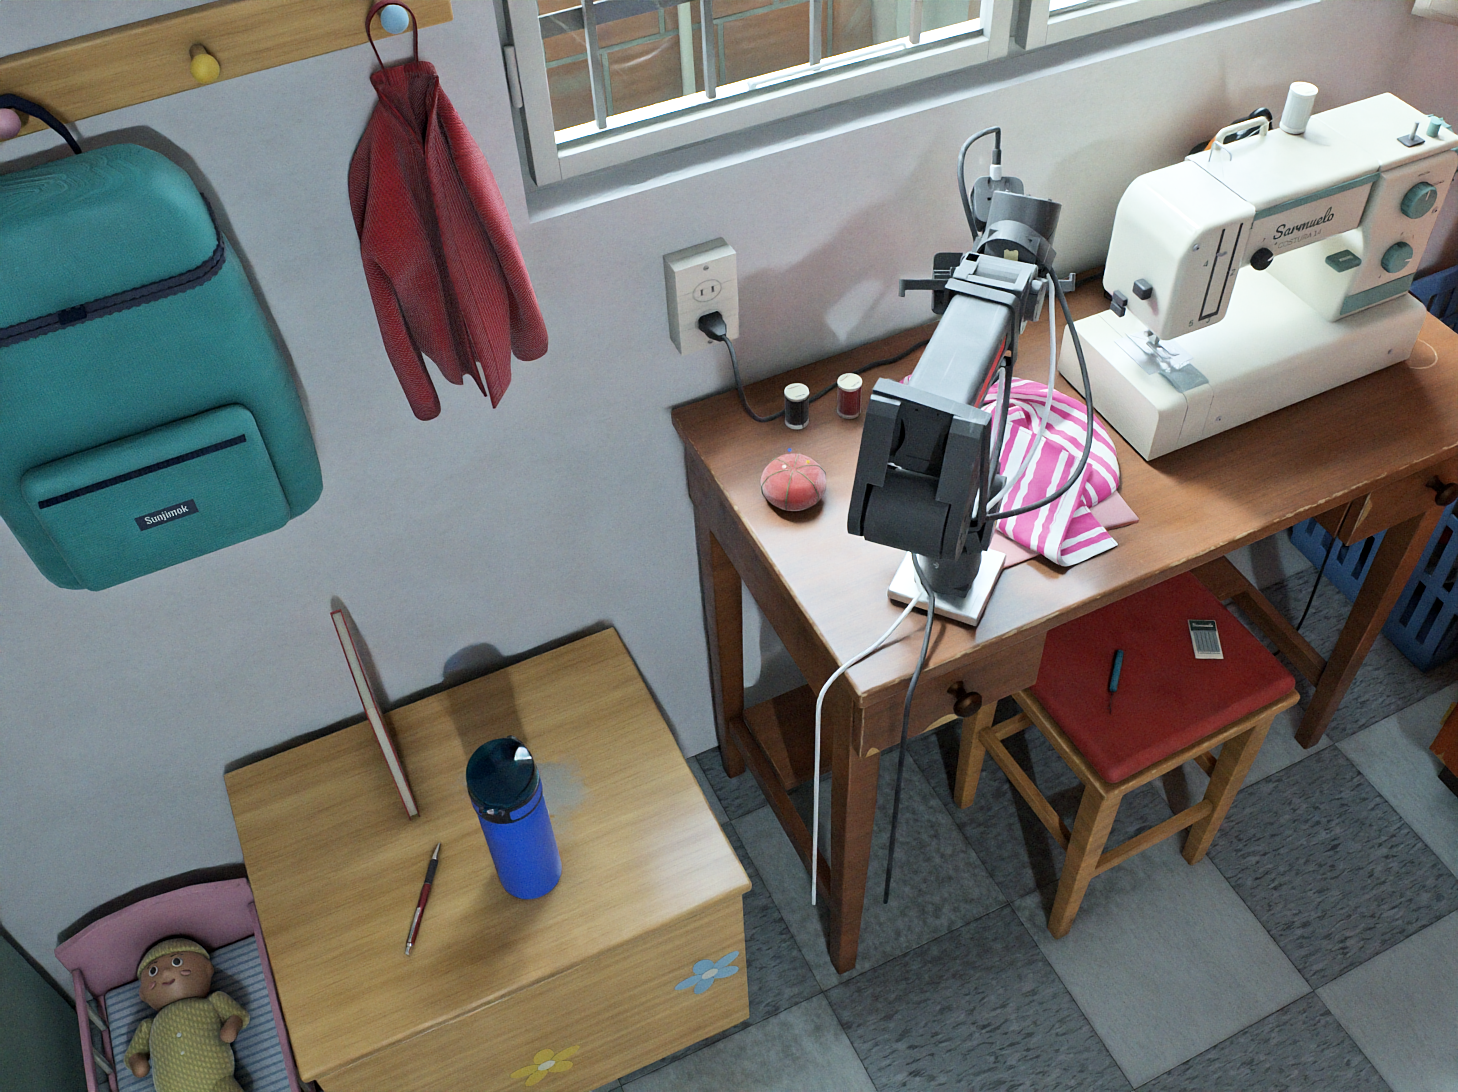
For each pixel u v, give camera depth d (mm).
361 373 1342
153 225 963
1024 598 1323
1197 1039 1750
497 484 1525
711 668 1952
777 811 1854
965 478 965
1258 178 1312
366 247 1148
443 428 1436
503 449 1493
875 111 1424
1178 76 1548
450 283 1208
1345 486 1406
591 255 1366
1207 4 1559
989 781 2035
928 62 1415
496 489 1530
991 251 1178
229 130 1116
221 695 1561
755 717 1919
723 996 1683
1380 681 2124
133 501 1084
